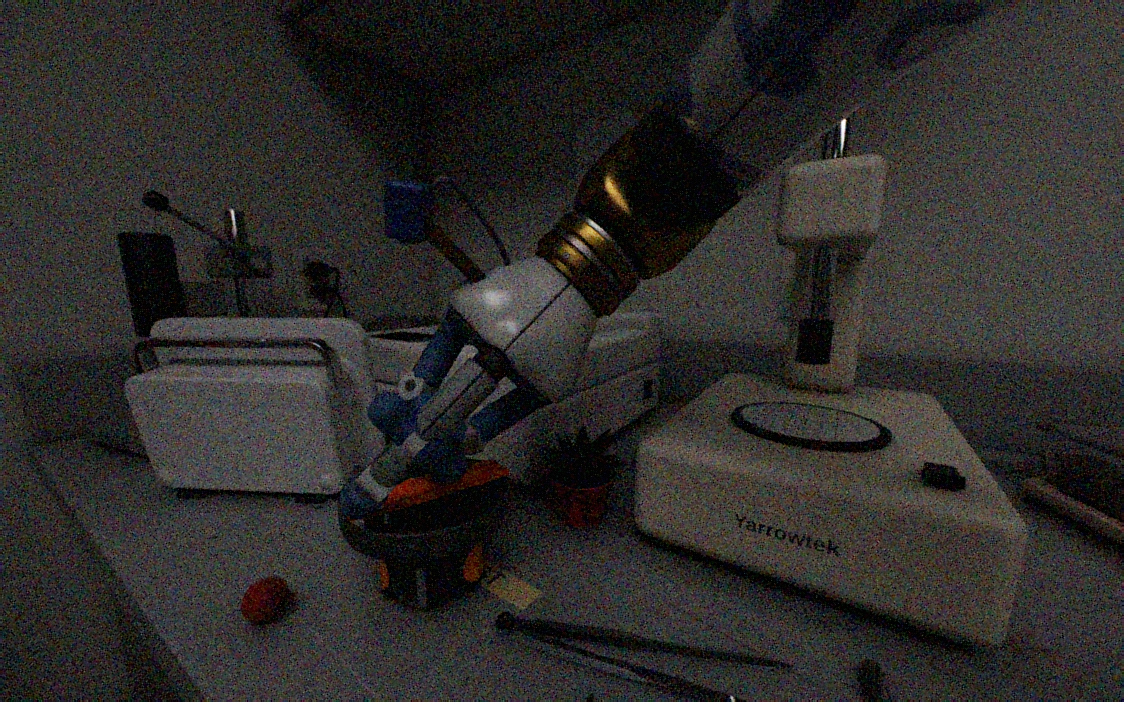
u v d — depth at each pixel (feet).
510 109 2.701
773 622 0.805
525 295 0.709
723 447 0.924
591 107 2.398
